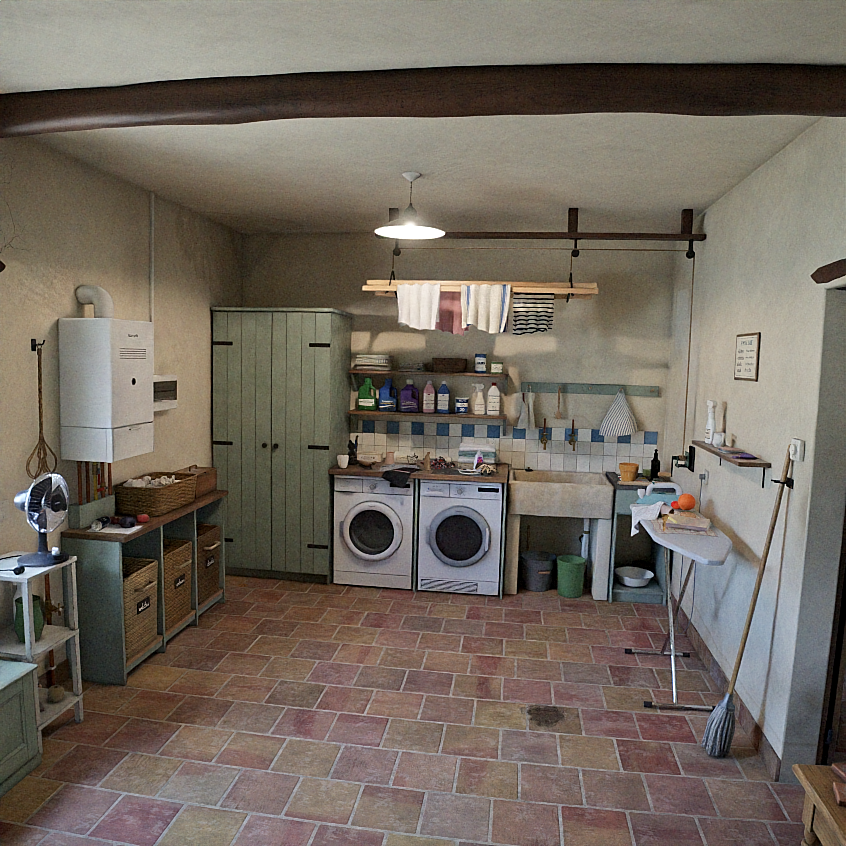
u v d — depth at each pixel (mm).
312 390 4799
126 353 3314
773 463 2892
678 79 2084
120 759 2696
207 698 3235
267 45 2046
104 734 2873
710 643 3671
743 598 3186
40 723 2677
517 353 5163
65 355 3215
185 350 4520
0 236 2809
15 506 2778
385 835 2320
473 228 4968
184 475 4100
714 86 2073
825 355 2466
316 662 3676
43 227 3076
